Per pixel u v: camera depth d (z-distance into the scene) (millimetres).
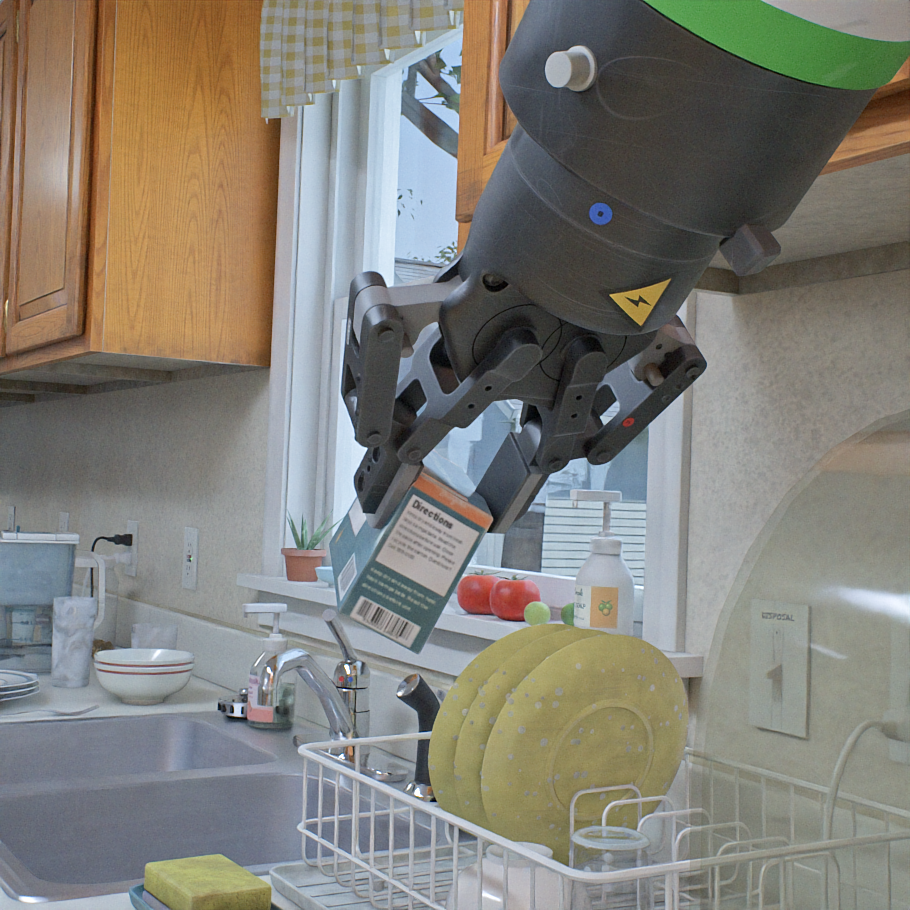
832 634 1181
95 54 2179
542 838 1147
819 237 1126
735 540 1290
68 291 2187
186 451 2636
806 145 380
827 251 1185
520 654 1158
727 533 1300
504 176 425
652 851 1243
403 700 1544
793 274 1237
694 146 371
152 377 2701
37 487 3621
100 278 2145
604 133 377
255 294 2272
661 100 366
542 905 972
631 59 365
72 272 2171
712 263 1261
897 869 1088
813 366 1217
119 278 2160
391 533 498
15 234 2528
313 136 2240
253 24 2280
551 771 1126
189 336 2215
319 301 2240
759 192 386
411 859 1013
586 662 1128
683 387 500
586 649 1131
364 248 2224
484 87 1099
